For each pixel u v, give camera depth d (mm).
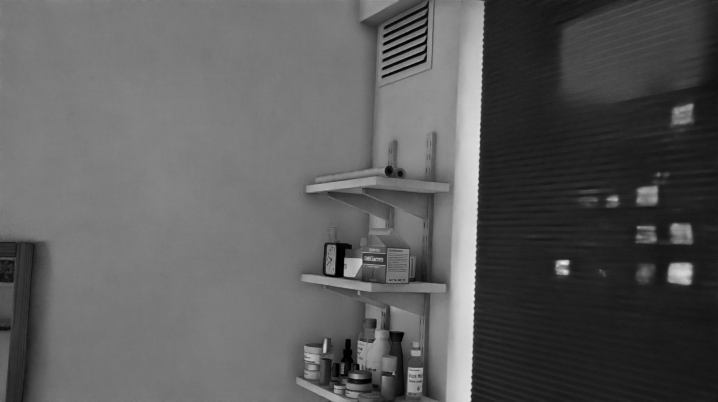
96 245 1539
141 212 1588
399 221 1744
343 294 1698
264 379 1718
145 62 1603
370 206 1743
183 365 1623
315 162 1804
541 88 1381
